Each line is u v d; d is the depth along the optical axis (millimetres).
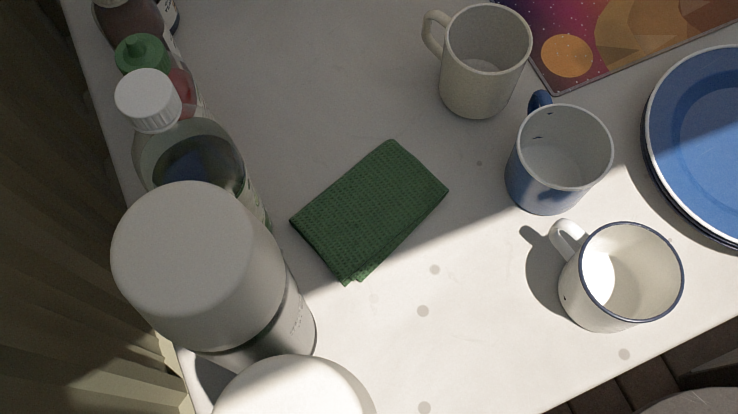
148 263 302
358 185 623
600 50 691
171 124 378
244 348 374
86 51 698
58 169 1015
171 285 298
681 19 705
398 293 594
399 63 689
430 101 671
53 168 1003
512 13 598
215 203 313
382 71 686
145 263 302
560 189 547
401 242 604
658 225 618
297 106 670
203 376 568
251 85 680
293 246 612
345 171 642
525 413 555
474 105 627
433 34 703
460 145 652
